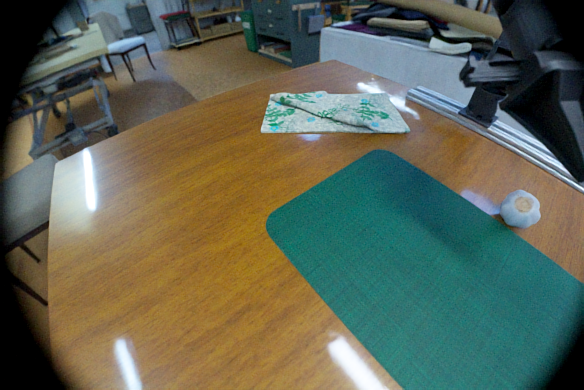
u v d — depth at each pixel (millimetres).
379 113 456
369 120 437
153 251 262
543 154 353
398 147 392
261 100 517
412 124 444
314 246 266
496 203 305
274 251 263
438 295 223
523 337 187
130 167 369
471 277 233
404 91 550
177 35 3812
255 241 272
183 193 326
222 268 249
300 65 2782
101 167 373
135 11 4936
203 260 255
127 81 2798
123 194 326
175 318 212
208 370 182
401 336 199
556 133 138
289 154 381
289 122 442
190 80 2618
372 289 231
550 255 245
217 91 2345
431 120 456
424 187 326
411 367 181
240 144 403
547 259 240
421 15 1043
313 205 306
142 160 381
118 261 252
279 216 295
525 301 210
